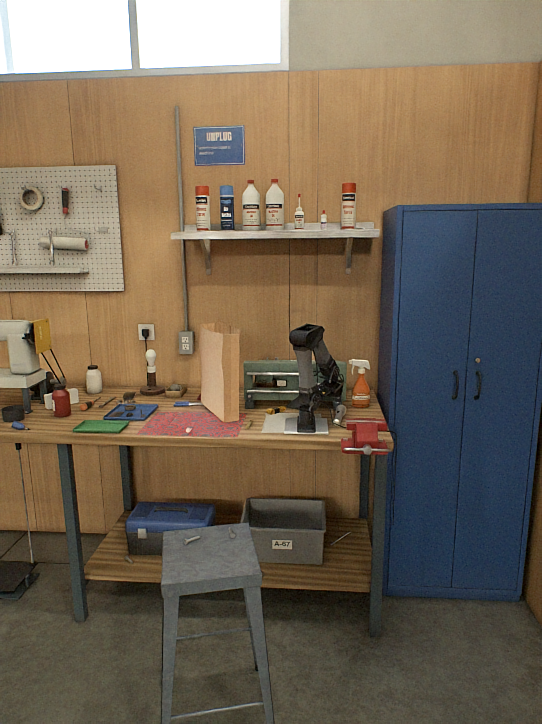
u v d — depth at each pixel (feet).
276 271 8.754
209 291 8.922
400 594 8.223
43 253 8.946
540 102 7.719
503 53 7.817
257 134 8.318
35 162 8.707
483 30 7.775
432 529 7.913
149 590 8.439
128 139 8.502
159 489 9.804
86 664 6.964
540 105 7.718
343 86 8.063
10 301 9.271
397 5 7.801
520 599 8.135
